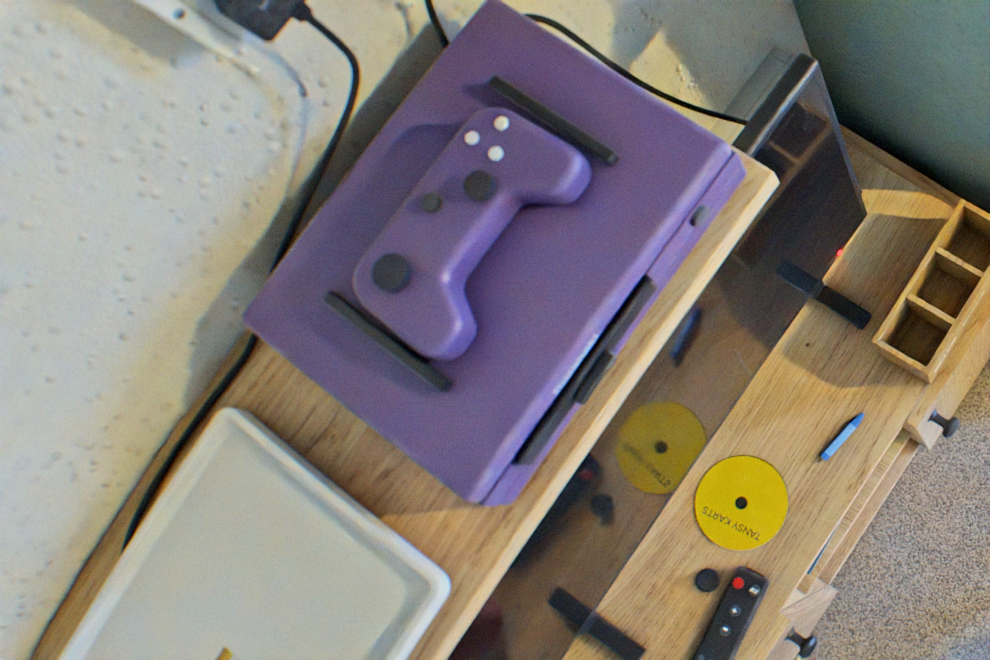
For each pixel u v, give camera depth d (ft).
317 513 1.852
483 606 2.605
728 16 3.176
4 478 1.572
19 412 1.543
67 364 1.599
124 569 1.804
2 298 1.410
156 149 1.560
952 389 4.471
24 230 1.393
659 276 1.928
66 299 1.533
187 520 1.845
